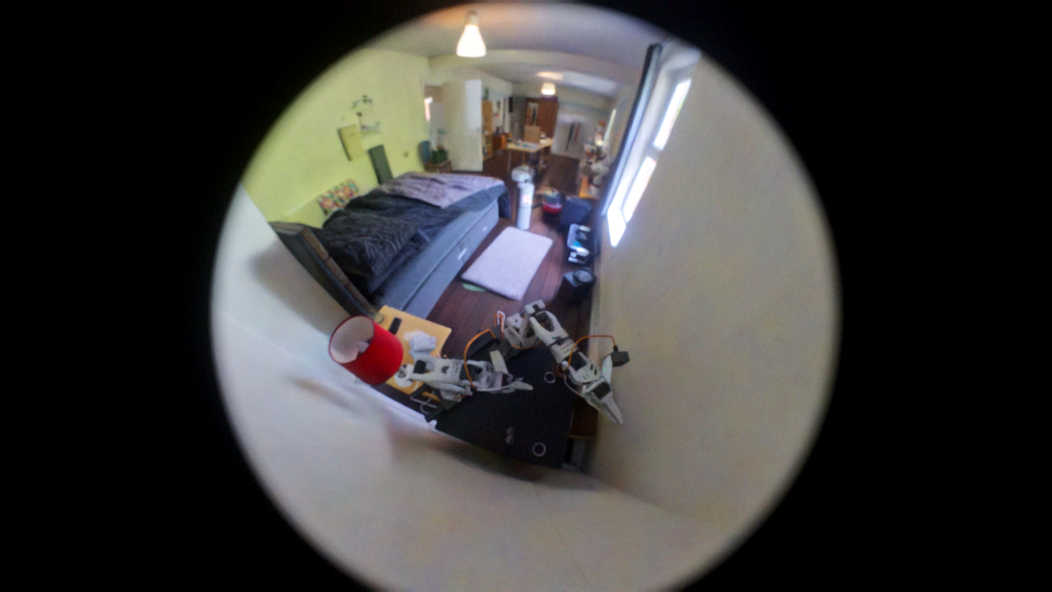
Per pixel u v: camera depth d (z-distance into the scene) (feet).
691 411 1.346
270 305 1.510
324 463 0.481
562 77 9.759
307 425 0.658
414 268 3.863
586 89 12.377
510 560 0.402
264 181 2.795
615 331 3.766
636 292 3.251
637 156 5.141
